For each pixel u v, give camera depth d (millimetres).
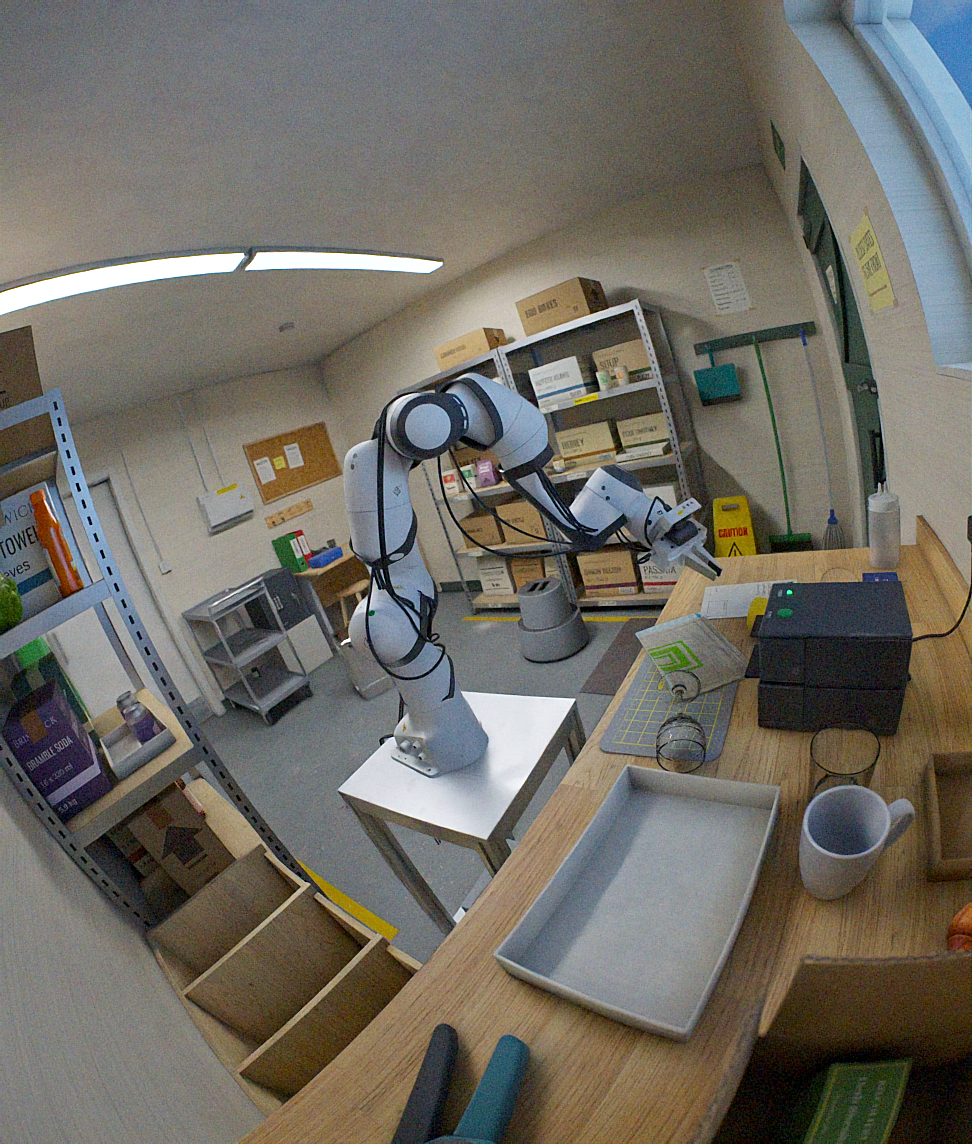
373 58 702
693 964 299
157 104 540
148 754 870
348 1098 228
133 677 1384
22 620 773
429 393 674
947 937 172
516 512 3135
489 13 596
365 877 1517
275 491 3774
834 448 2158
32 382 693
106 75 346
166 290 1540
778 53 444
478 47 742
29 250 734
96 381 2001
